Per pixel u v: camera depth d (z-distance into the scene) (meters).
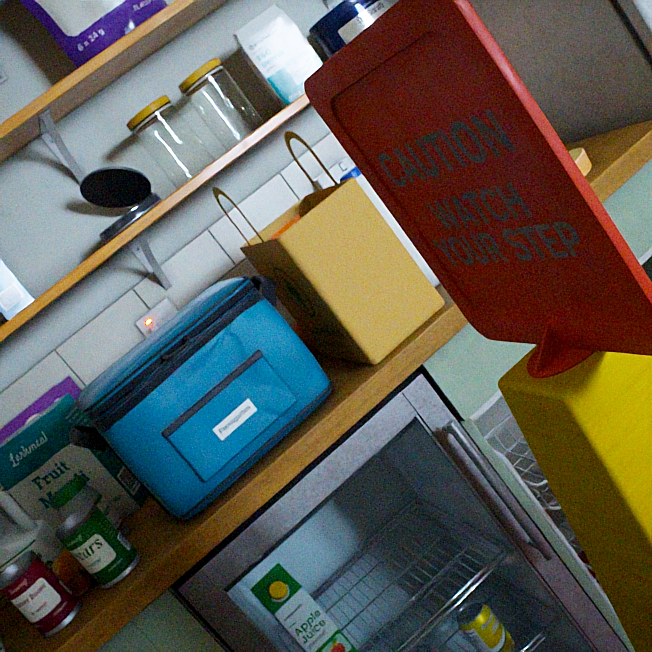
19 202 1.721
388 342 1.372
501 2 1.711
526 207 0.523
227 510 1.270
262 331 1.320
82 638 1.212
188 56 1.813
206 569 1.290
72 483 1.435
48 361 1.744
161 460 1.267
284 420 1.336
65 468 1.531
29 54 1.713
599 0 1.491
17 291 1.613
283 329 1.334
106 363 1.781
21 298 1.615
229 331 1.304
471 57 0.455
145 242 1.656
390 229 1.365
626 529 0.591
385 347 1.370
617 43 1.530
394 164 0.634
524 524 1.401
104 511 1.432
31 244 1.732
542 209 0.510
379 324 1.366
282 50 1.684
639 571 0.615
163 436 1.265
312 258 1.327
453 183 0.579
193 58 1.817
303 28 1.888
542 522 1.485
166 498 1.277
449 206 0.609
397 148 0.611
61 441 1.512
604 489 0.584
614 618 1.543
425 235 0.679
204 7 1.709
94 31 1.575
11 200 1.716
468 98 0.491
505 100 0.457
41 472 1.538
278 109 1.879
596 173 1.468
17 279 1.615
